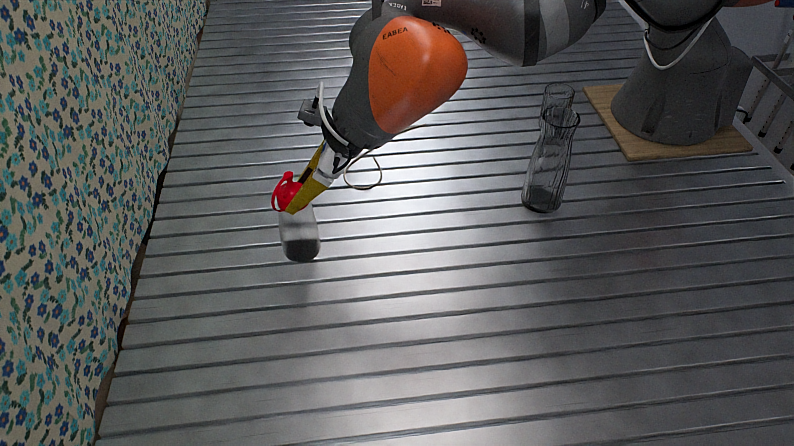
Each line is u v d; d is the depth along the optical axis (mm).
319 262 1023
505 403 830
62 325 753
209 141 1285
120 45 1018
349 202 1141
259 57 1547
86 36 906
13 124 668
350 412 820
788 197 1150
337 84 1450
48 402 688
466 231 1079
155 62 1235
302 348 896
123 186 989
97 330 831
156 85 1216
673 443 788
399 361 880
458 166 1217
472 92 1424
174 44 1393
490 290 979
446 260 1027
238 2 1796
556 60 1538
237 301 961
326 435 796
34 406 661
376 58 718
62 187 773
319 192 870
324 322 931
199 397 837
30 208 699
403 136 1293
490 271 1009
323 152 846
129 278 989
